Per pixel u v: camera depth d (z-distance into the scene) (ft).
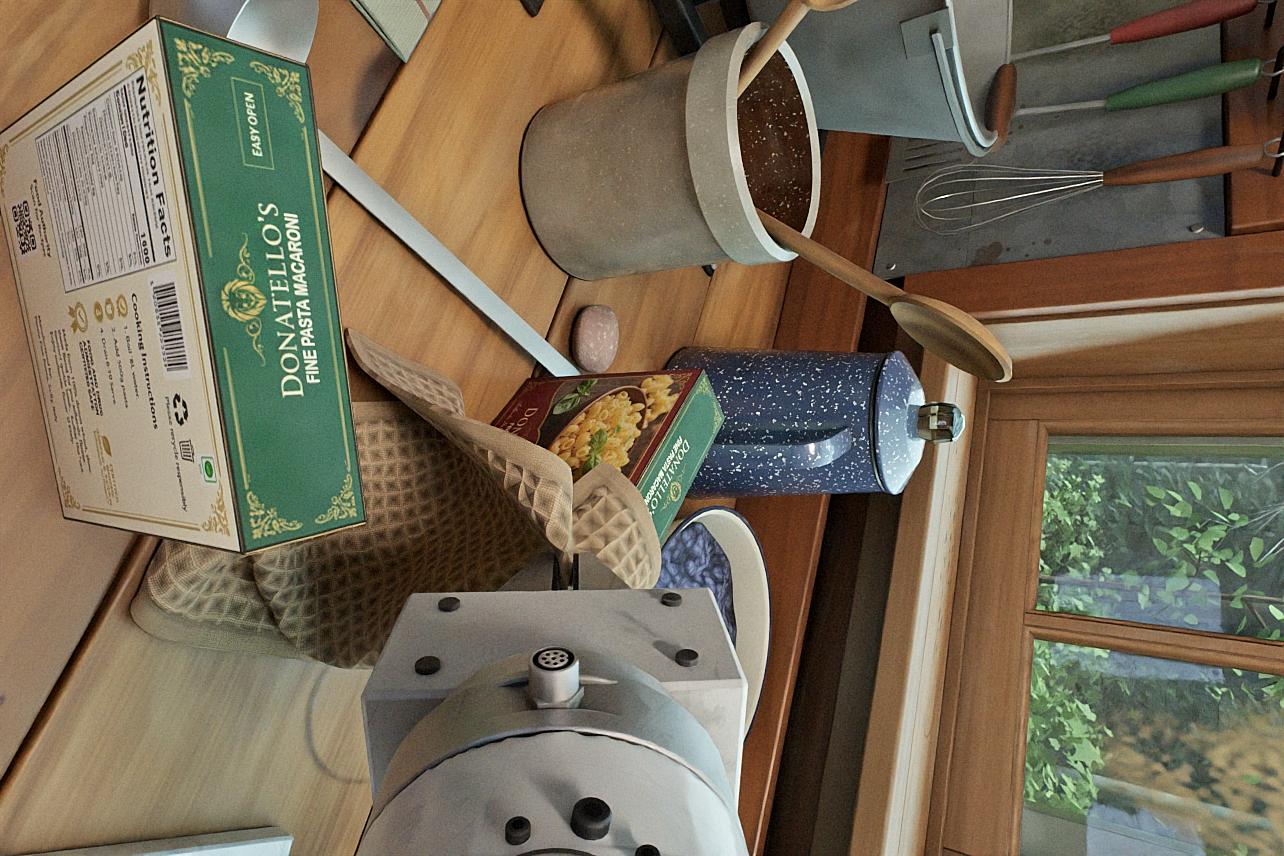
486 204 1.358
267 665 1.025
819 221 2.649
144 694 0.894
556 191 1.375
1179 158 1.921
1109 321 2.036
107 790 0.864
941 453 1.977
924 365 2.078
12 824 0.791
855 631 1.940
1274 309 1.837
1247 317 1.885
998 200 2.121
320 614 1.056
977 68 1.896
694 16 1.421
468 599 0.668
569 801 0.354
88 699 0.845
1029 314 2.123
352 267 1.123
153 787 0.906
